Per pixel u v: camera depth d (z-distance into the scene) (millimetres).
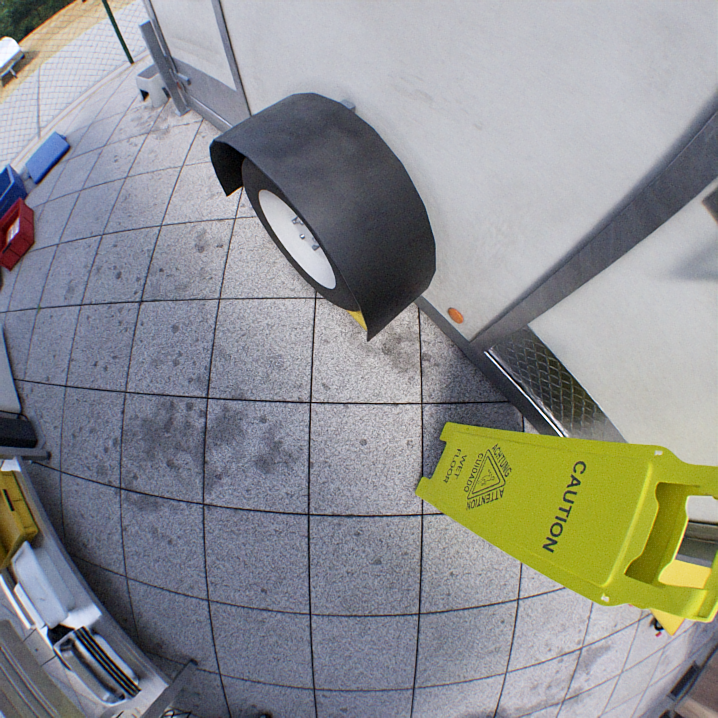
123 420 1093
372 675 855
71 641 529
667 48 136
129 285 1232
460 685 834
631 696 669
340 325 1204
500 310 799
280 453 1081
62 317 1187
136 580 921
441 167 599
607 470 411
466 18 301
